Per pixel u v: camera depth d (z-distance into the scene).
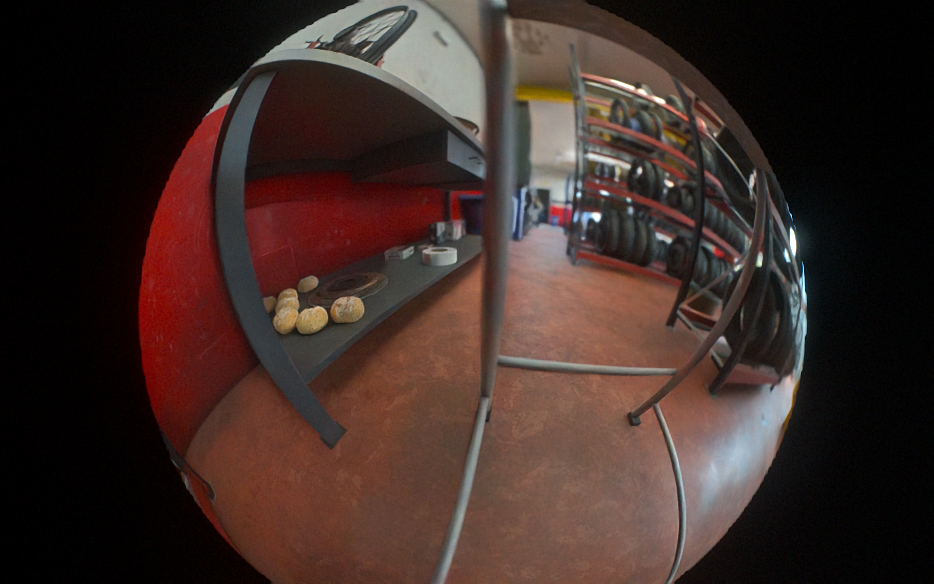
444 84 0.934
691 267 0.601
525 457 0.338
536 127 3.621
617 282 1.417
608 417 0.398
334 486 0.229
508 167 0.125
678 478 0.124
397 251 0.889
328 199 0.652
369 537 0.154
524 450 0.353
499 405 0.464
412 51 0.403
